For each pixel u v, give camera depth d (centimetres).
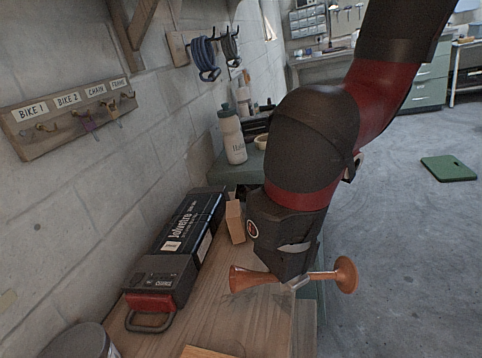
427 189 207.0
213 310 47.5
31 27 42.1
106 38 57.2
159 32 77.2
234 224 59.2
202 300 49.9
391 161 255.0
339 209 208.5
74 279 45.6
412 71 32.7
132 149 62.4
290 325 42.2
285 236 32.6
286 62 401.5
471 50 350.4
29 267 39.0
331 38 378.6
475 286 133.1
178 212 68.2
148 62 71.0
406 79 33.1
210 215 64.6
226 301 48.6
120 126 53.5
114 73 58.7
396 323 125.5
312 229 32.8
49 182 42.9
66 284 44.2
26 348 37.8
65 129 44.5
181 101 86.5
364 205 206.3
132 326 46.7
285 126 27.5
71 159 47.0
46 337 40.5
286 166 28.5
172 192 77.2
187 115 89.6
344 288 45.9
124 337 46.4
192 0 100.5
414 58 30.8
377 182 229.5
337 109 25.9
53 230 42.9
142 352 43.3
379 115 32.6
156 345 43.9
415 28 29.4
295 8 371.4
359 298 140.4
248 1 191.1
